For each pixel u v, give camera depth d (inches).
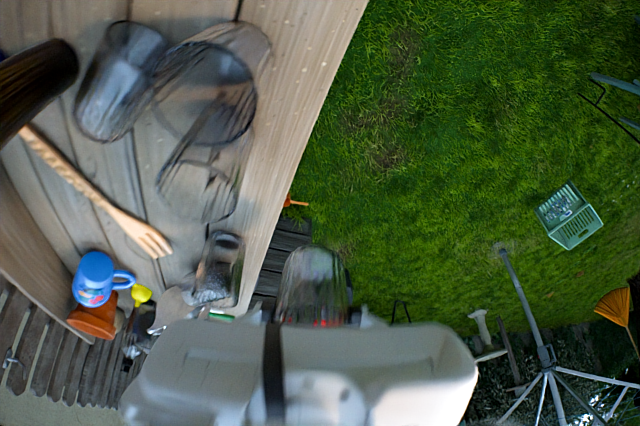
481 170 52.88
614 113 38.76
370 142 46.77
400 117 43.42
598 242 81.68
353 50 34.54
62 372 20.56
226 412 4.01
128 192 12.03
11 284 13.93
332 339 6.21
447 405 4.23
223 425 4.08
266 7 6.65
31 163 9.58
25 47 5.33
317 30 7.35
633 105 34.88
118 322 24.08
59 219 13.30
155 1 5.84
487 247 75.16
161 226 14.24
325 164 50.79
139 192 12.16
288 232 56.70
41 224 13.42
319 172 50.38
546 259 87.87
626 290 88.73
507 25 29.82
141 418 3.49
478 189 56.17
